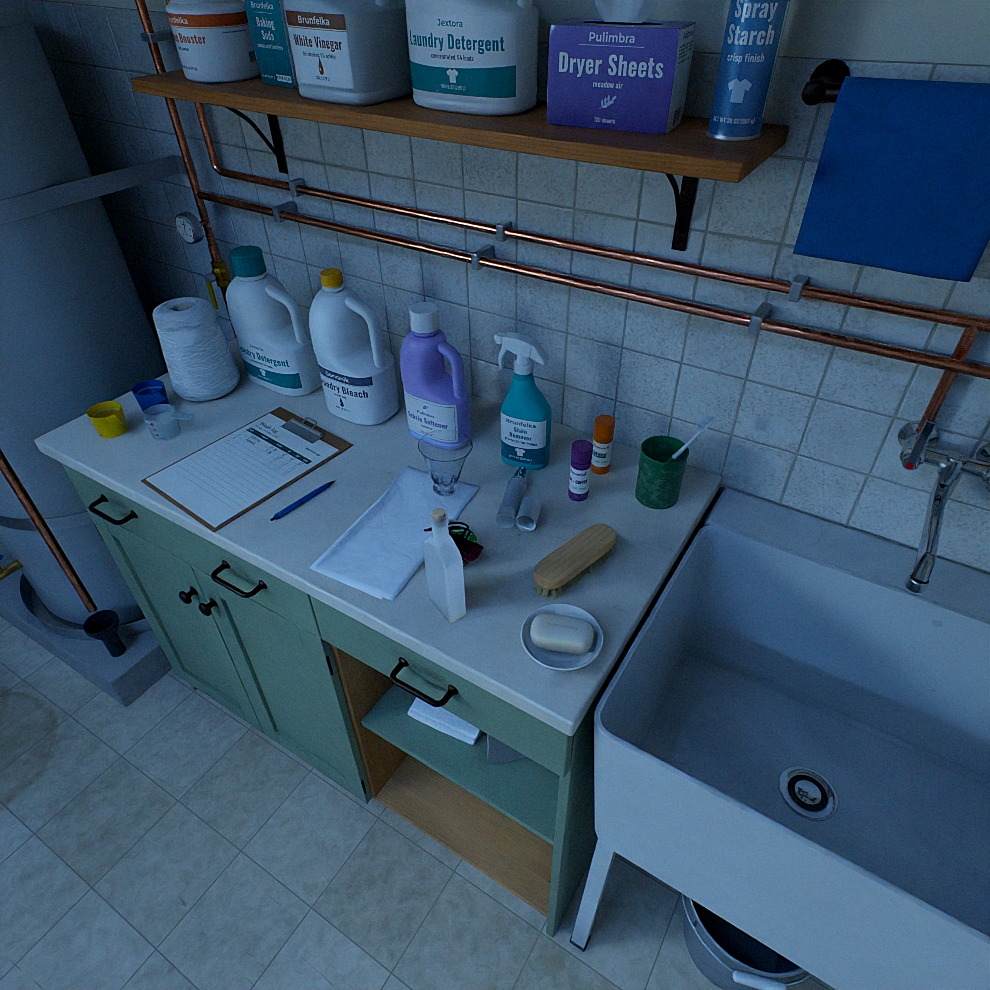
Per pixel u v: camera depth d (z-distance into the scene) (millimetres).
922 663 1098
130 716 1908
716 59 901
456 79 959
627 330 1191
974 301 897
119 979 1441
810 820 1099
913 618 1066
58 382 1531
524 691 905
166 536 1335
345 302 1274
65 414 1573
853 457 1100
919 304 931
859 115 779
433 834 1540
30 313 1433
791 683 1264
